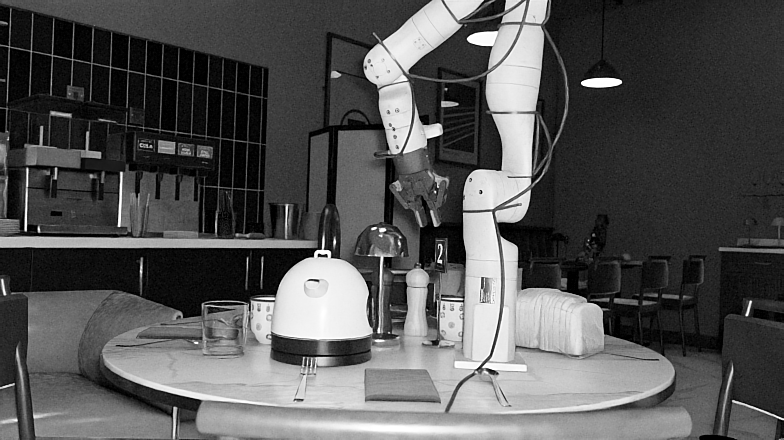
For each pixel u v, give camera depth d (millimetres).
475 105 6103
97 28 3603
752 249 5400
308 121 4694
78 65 3537
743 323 1591
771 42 5822
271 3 4445
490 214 1159
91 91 3589
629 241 6615
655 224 6448
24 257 2737
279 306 1164
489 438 499
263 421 502
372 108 5135
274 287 3662
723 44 6084
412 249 3856
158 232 3365
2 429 1726
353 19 4992
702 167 6174
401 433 494
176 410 1964
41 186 3012
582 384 1066
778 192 5751
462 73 5976
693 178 6225
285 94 4543
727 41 6062
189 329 1421
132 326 2045
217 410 511
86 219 3160
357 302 1159
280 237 3986
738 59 5996
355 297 1158
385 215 4116
